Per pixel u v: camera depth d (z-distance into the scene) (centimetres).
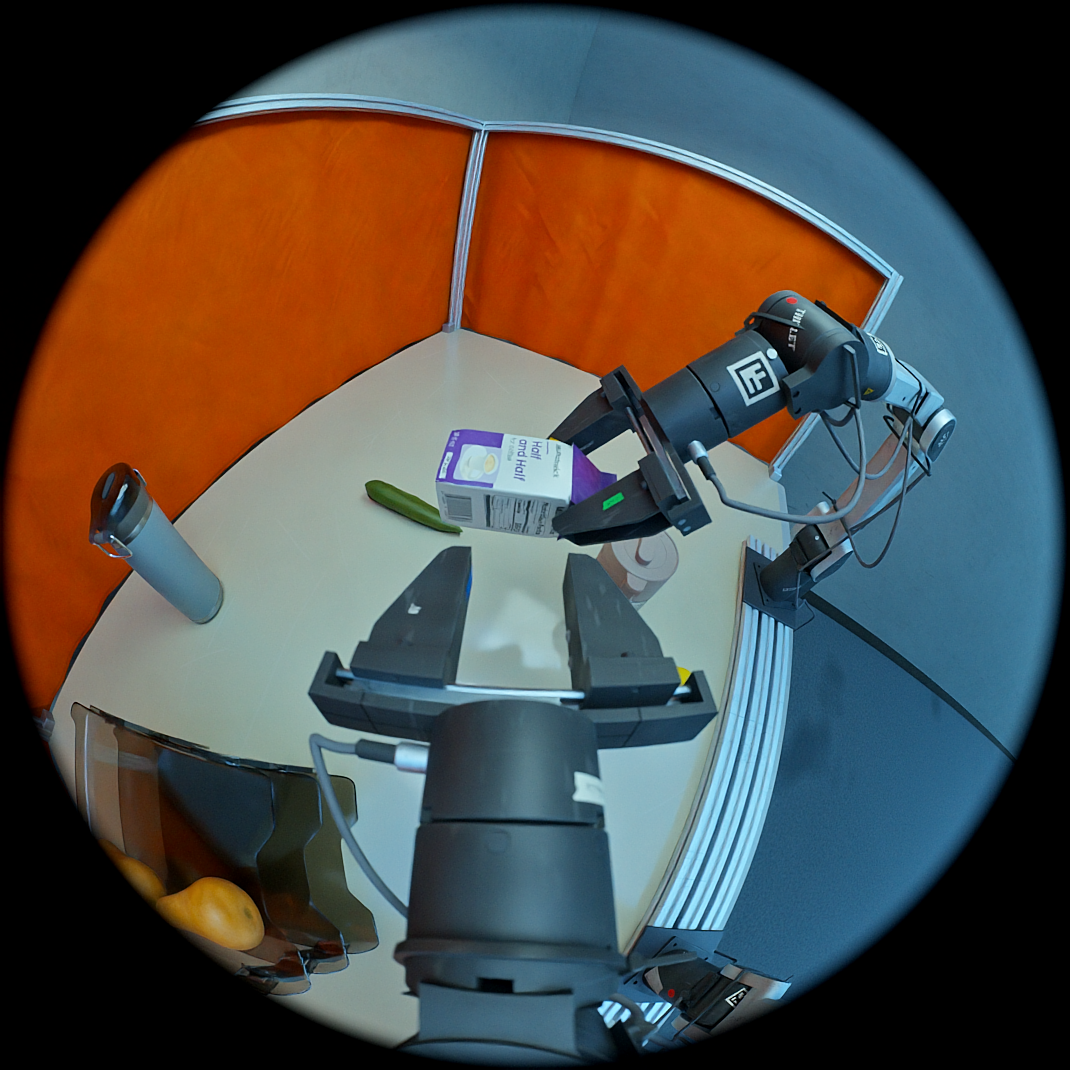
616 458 72.2
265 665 35.8
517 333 94.9
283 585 42.9
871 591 148.1
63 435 15.5
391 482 57.5
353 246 50.8
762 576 54.3
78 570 23.1
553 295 81.3
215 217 22.0
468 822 7.3
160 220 13.8
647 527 22.2
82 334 12.3
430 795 7.9
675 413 20.0
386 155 38.7
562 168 53.9
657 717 10.9
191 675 31.1
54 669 15.5
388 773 32.6
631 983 15.8
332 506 52.4
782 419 76.2
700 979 11.7
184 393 36.0
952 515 91.6
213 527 44.8
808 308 15.0
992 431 55.6
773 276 53.8
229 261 29.9
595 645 13.6
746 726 40.0
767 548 61.5
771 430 79.8
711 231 53.1
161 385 30.6
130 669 26.8
